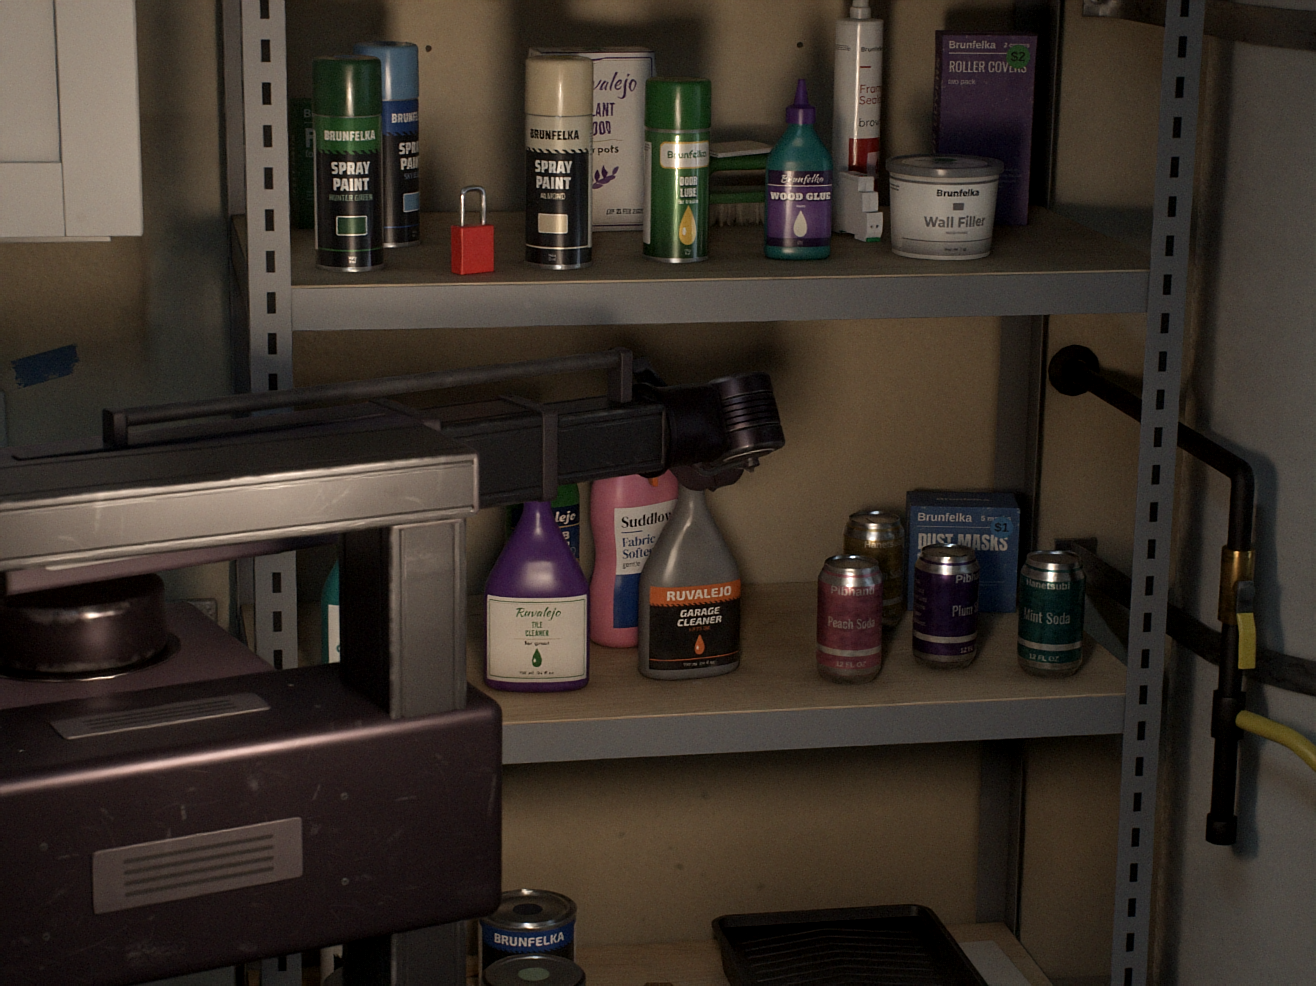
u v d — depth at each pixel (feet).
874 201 9.391
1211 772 9.671
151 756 6.283
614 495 9.501
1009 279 8.826
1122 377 10.582
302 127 9.404
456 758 6.632
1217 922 9.727
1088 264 8.993
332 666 6.899
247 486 6.239
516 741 8.884
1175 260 8.906
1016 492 10.577
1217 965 9.754
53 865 6.211
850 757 10.744
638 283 8.604
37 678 6.872
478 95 9.876
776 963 10.245
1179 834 9.917
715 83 10.024
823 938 10.424
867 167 9.635
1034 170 10.289
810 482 10.449
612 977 10.413
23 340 9.784
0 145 8.608
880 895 10.905
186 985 8.436
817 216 8.969
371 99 8.573
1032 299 8.856
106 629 6.903
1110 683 9.346
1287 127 9.010
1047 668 9.355
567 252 8.760
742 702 9.094
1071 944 11.110
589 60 8.684
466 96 9.869
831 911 10.552
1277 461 9.225
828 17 10.044
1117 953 9.454
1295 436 9.156
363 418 7.422
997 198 9.757
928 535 10.064
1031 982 10.428
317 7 9.701
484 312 8.536
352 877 6.570
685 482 8.590
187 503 6.176
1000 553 10.073
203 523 6.204
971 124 9.691
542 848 10.595
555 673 9.137
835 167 9.666
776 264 8.920
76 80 8.578
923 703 9.124
